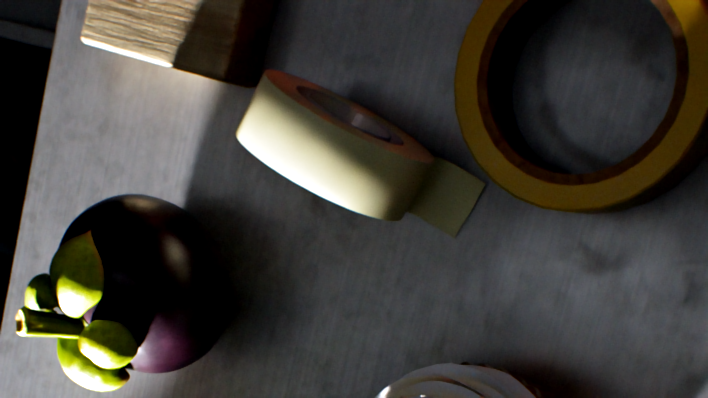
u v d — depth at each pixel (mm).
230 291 406
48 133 463
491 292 381
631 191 339
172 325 389
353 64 398
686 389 354
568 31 363
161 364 402
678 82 330
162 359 399
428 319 392
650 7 351
